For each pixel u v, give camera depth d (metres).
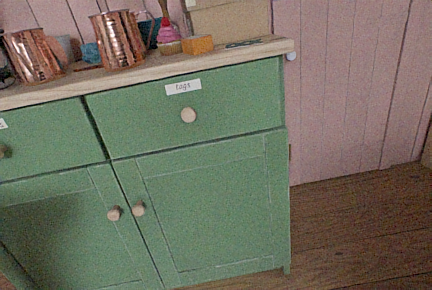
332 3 0.855
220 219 0.684
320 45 0.917
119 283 0.775
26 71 0.514
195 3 0.520
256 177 0.627
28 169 0.559
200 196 0.641
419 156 1.214
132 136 0.541
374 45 0.933
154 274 0.761
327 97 1.016
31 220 0.634
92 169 0.572
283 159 0.601
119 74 0.468
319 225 0.998
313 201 1.116
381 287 0.762
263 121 0.549
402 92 1.031
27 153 0.540
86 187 0.593
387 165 1.206
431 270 0.781
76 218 0.643
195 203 0.651
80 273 0.741
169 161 0.578
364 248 0.880
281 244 0.744
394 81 1.016
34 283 0.738
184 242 0.715
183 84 0.497
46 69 0.526
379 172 1.203
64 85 0.470
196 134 0.551
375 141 1.135
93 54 0.671
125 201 0.622
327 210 1.057
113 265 0.737
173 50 0.552
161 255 0.724
